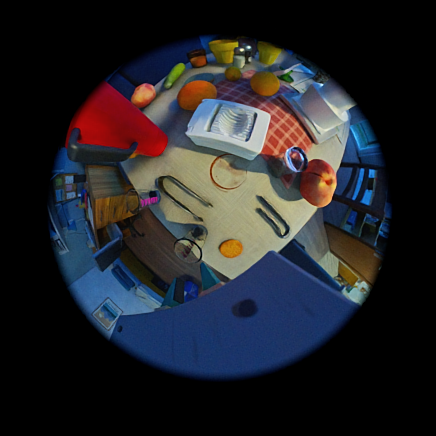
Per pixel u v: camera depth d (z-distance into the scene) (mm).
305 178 121
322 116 61
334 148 112
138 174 194
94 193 309
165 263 1235
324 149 125
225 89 122
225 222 197
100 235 624
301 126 124
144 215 1081
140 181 198
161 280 1407
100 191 373
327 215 811
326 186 91
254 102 127
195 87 86
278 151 153
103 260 381
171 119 155
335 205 756
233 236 202
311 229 887
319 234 884
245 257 211
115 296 691
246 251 207
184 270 1212
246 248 205
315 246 928
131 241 1265
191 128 117
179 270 1228
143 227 1131
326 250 919
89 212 326
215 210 193
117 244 596
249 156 145
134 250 1313
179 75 94
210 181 182
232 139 116
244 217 191
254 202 182
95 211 338
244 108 98
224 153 168
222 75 101
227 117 117
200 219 194
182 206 187
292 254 644
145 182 197
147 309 1089
